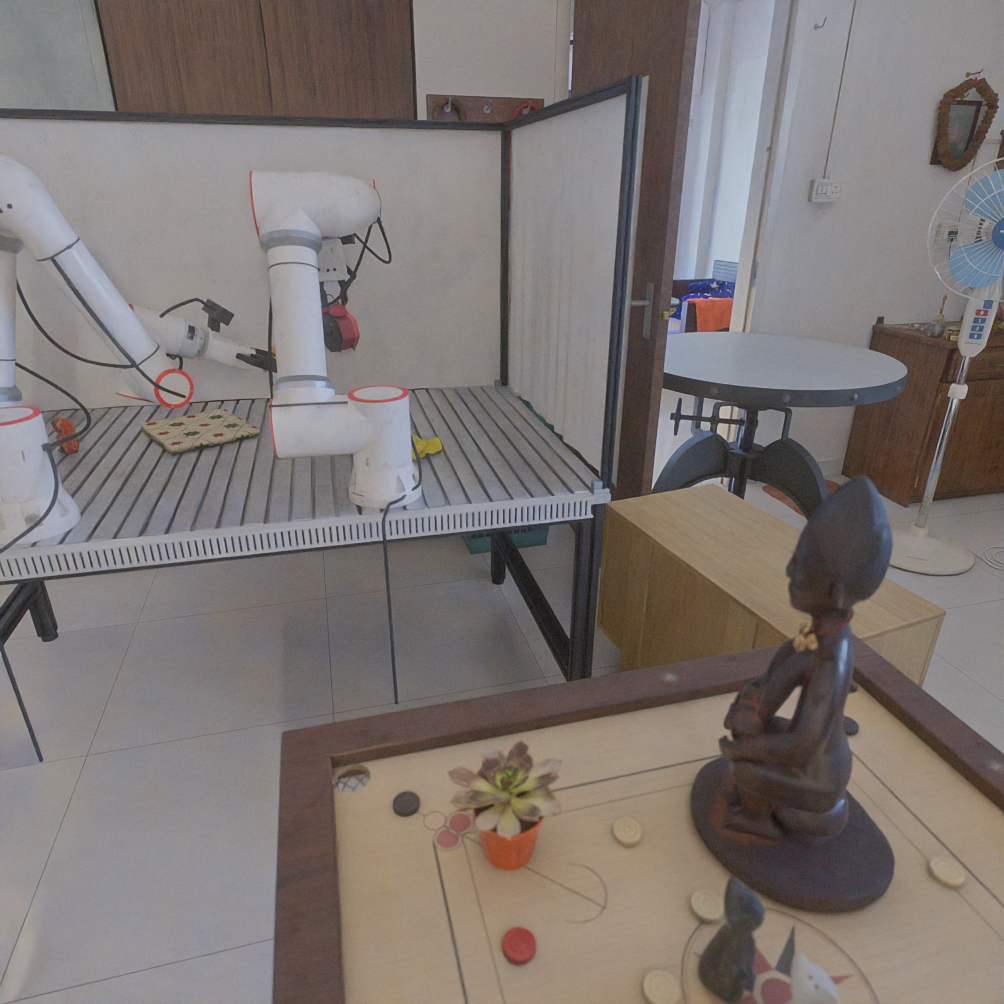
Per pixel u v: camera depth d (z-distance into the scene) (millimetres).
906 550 2622
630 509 1816
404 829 763
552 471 1558
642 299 2007
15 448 1165
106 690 1937
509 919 669
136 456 1608
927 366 2902
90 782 1635
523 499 1399
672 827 766
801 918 671
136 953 1269
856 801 778
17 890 1382
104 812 1556
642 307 2012
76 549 1196
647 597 1747
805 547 628
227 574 2527
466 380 2195
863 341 3195
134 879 1405
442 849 739
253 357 1545
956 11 2694
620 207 1228
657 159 1841
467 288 2083
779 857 709
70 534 1241
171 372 1349
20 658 2068
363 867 719
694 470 2520
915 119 2828
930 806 794
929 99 2809
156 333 1411
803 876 688
